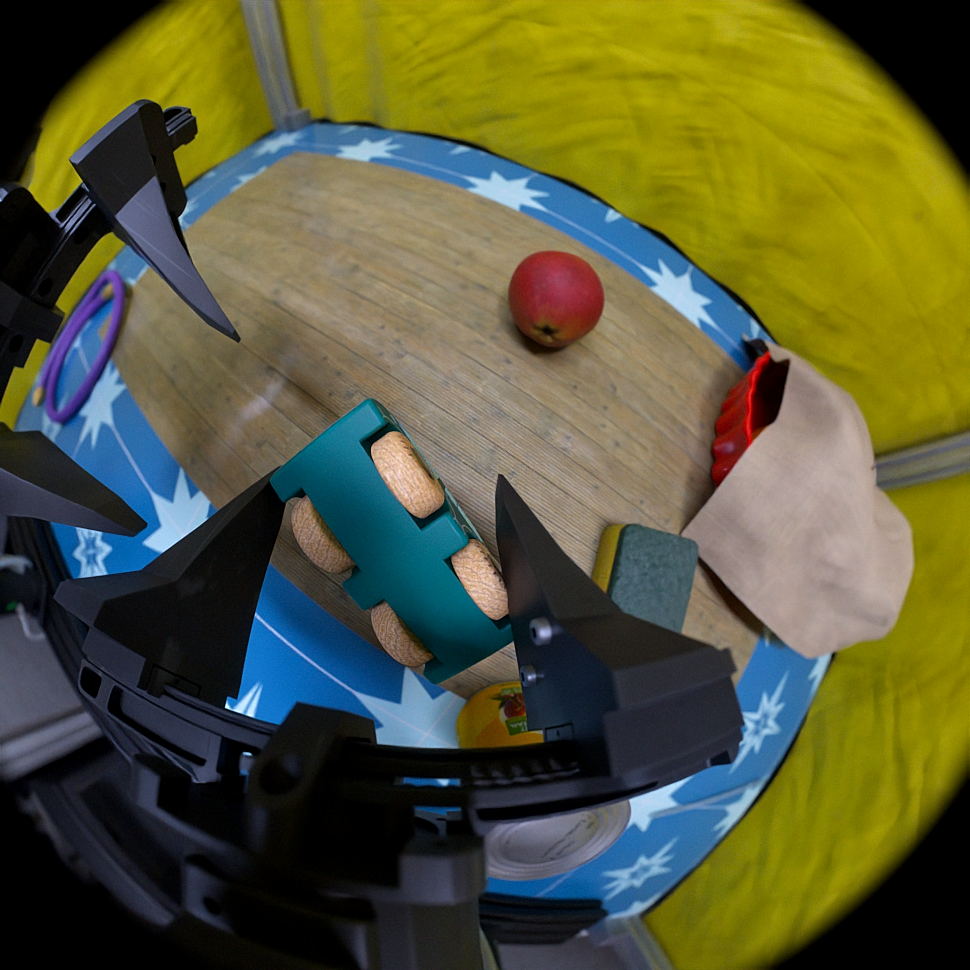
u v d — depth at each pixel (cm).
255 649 16.2
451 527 9.5
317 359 20.3
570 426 21.5
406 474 8.6
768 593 15.4
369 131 28.1
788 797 13.2
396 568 9.4
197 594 5.7
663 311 25.1
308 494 9.0
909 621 11.9
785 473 14.9
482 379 21.4
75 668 9.2
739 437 18.4
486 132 26.2
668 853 14.6
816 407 14.5
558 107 18.8
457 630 9.8
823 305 19.3
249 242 21.9
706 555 19.2
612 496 20.9
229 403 18.9
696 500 21.7
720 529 18.2
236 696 6.6
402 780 5.0
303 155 25.8
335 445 8.9
